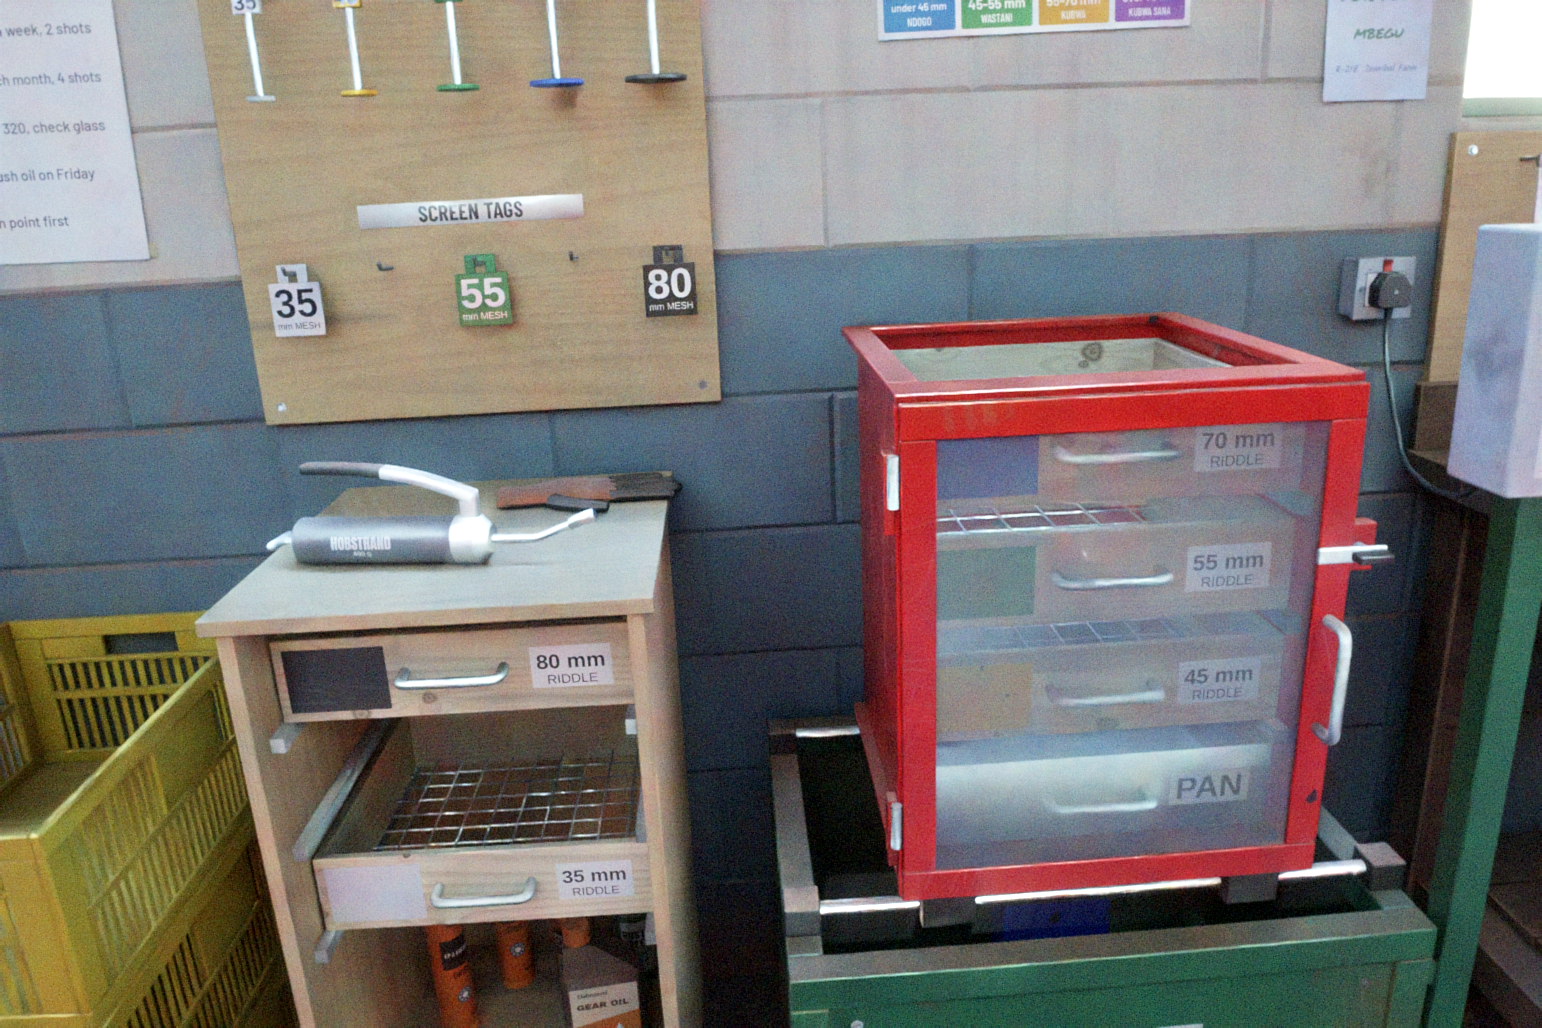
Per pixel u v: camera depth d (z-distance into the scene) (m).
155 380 1.543
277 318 1.483
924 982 1.153
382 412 1.554
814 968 1.162
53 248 1.481
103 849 1.441
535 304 1.521
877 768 1.446
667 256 1.462
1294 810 1.166
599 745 1.702
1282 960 1.169
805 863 1.341
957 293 1.564
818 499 1.642
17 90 1.421
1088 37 1.473
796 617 1.695
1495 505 1.065
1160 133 1.514
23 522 1.593
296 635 1.266
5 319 1.508
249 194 1.460
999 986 1.159
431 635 1.222
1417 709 1.703
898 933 1.790
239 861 1.479
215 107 1.426
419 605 1.137
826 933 1.798
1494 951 1.566
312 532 1.245
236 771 1.492
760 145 1.494
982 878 1.171
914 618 1.079
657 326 1.538
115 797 1.197
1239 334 1.283
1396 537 1.708
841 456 1.625
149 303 1.512
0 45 1.404
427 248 1.492
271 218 1.470
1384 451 1.664
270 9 1.395
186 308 1.517
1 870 1.064
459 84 1.371
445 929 1.560
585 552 1.276
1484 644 1.092
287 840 1.242
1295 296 1.589
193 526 1.607
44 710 1.644
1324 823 1.367
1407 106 1.517
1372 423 1.651
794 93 1.477
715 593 1.677
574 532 1.350
